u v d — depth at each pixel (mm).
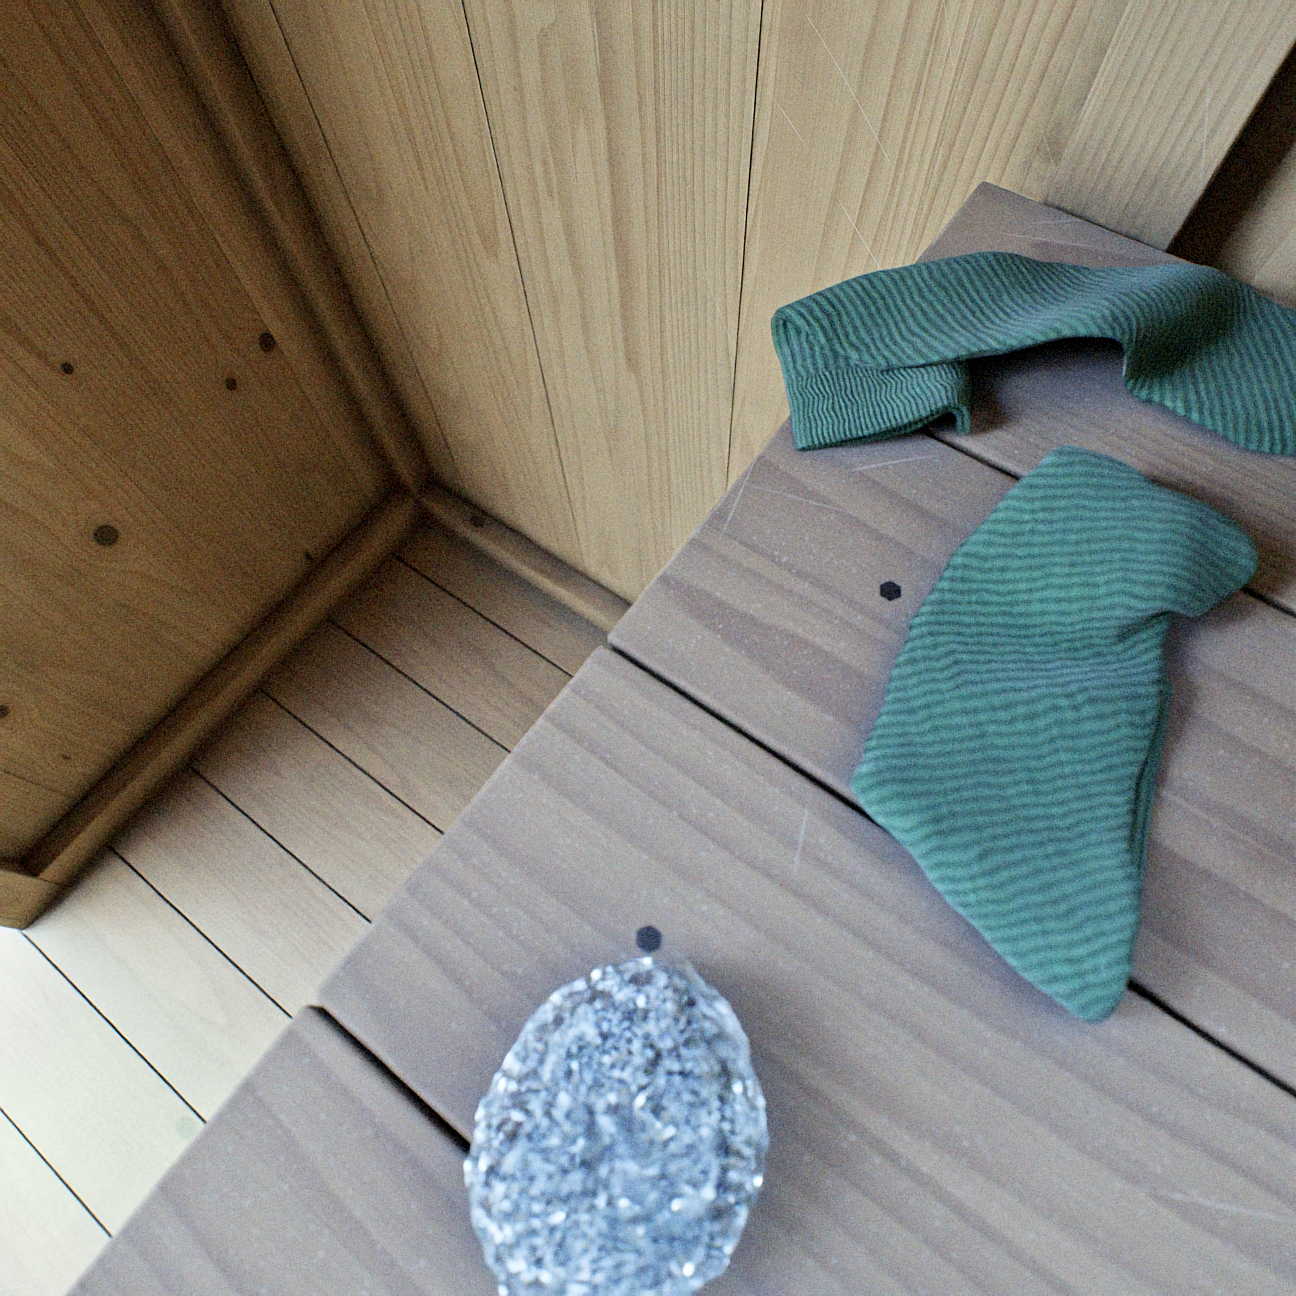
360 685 1266
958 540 313
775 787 276
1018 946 240
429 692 1262
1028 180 428
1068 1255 220
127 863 1172
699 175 554
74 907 1144
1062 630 283
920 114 437
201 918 1130
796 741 283
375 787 1197
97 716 1093
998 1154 230
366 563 1322
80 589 970
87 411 866
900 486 325
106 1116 1033
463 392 1034
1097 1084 236
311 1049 249
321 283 970
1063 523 285
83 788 1139
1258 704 281
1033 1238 222
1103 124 352
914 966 251
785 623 302
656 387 770
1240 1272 217
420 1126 239
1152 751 272
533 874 268
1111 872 246
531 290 776
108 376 864
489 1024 250
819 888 262
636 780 280
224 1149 239
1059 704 266
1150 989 246
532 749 286
